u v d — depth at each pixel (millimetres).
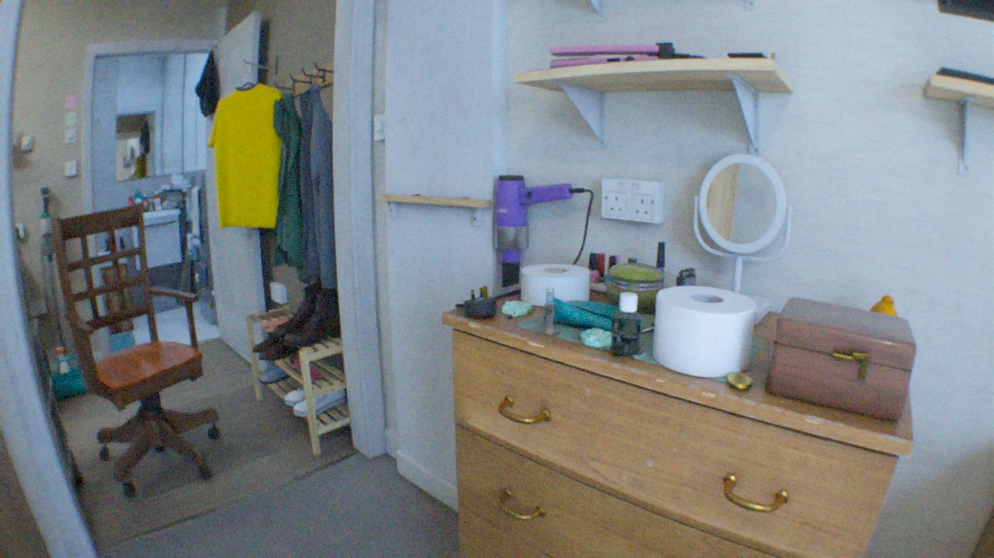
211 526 1437
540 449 829
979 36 508
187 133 3940
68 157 2208
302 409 2021
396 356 1781
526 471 860
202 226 3418
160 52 2591
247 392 2509
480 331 862
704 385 608
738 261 926
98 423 1938
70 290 1524
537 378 809
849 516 479
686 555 657
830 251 835
